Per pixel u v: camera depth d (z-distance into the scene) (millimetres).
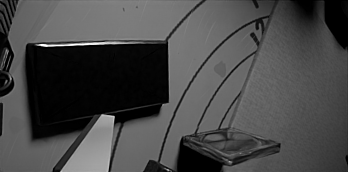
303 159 326
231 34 234
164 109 202
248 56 251
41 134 153
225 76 236
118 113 180
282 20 268
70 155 56
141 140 193
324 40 322
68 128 162
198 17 210
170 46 198
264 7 256
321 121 342
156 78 184
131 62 171
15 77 142
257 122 263
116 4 170
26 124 148
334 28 342
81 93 155
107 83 164
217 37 225
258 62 253
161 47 183
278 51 270
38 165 154
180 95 209
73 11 155
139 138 192
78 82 153
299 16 285
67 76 149
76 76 152
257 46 257
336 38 349
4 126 142
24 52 144
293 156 311
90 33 163
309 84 313
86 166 52
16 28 140
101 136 66
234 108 248
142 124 192
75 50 150
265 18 259
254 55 256
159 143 203
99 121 76
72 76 151
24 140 148
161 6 189
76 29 158
